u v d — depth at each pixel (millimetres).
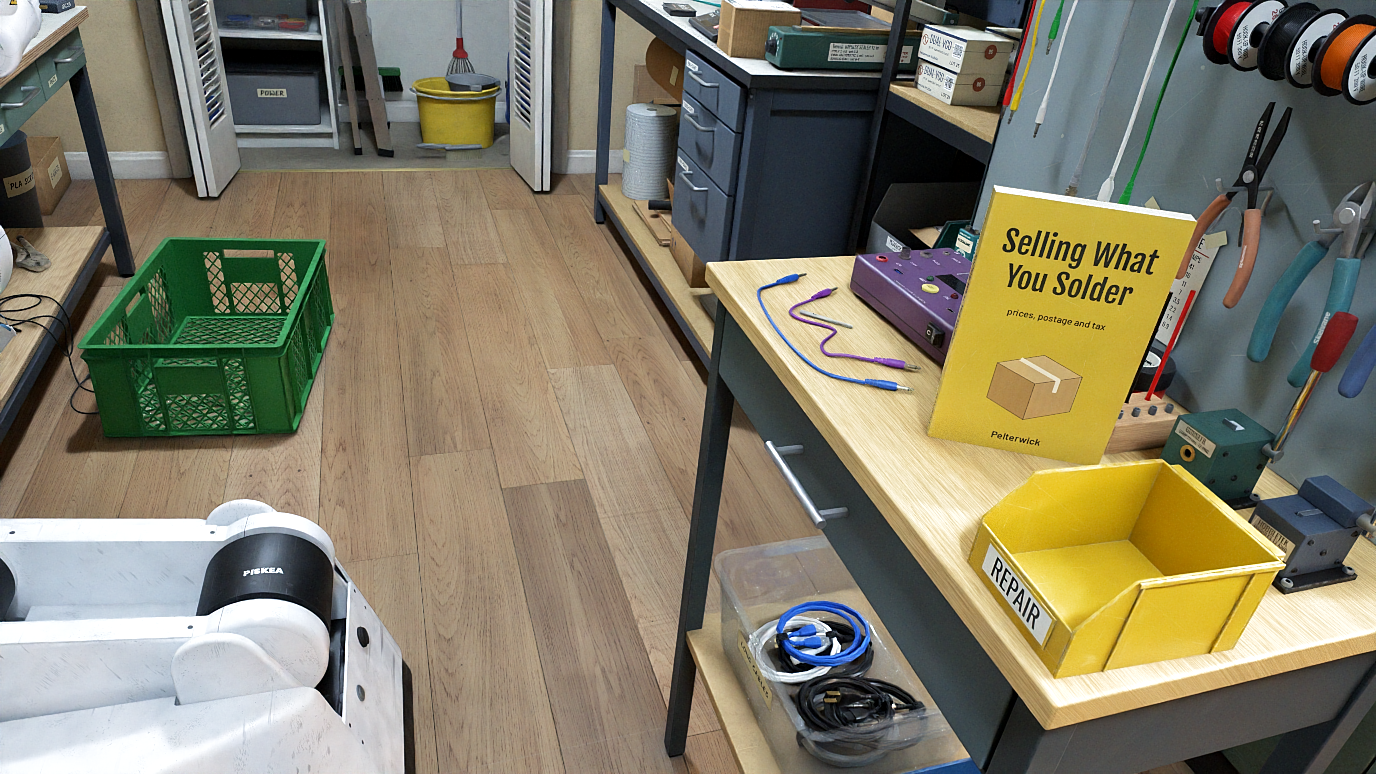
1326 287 704
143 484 1907
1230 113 771
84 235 2532
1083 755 602
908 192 2004
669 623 1705
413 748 1352
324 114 4002
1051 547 639
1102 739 599
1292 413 664
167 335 2377
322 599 1121
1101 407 715
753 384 966
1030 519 617
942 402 741
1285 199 730
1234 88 765
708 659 1260
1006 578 580
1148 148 856
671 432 2256
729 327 1020
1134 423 751
